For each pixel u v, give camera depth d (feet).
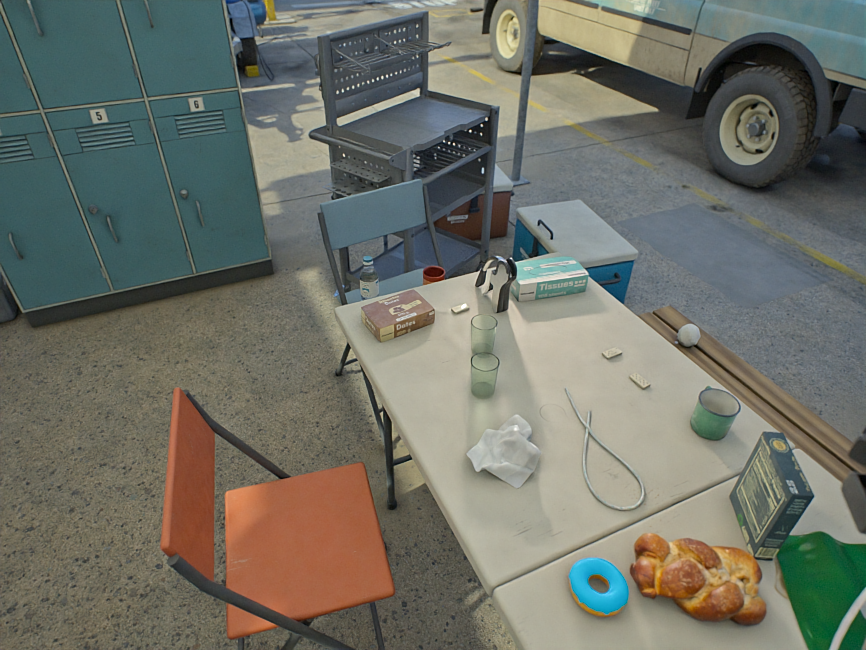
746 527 3.543
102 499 6.614
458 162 8.367
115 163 8.152
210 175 8.793
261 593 4.201
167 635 5.452
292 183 13.266
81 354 8.569
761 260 10.815
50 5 6.906
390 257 9.915
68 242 8.475
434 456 4.043
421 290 5.633
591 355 4.901
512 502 3.755
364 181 7.980
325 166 14.037
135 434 7.374
